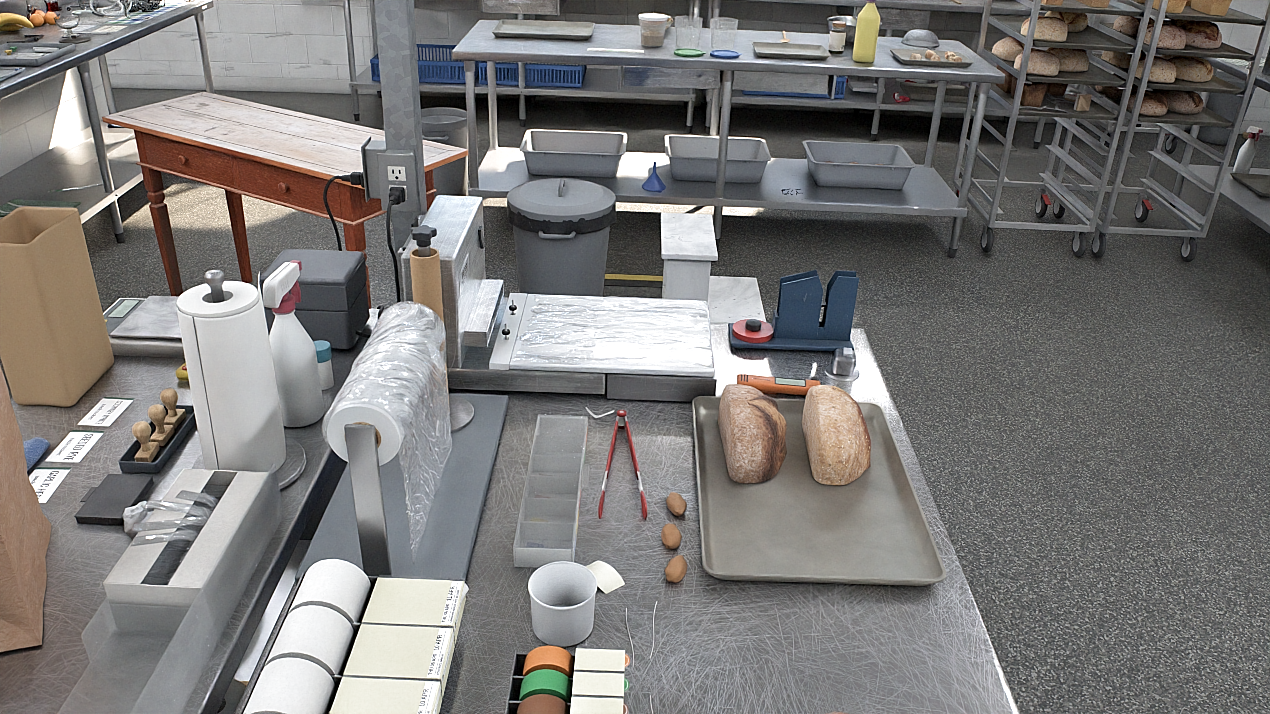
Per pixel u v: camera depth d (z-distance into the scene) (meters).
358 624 1.144
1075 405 3.516
